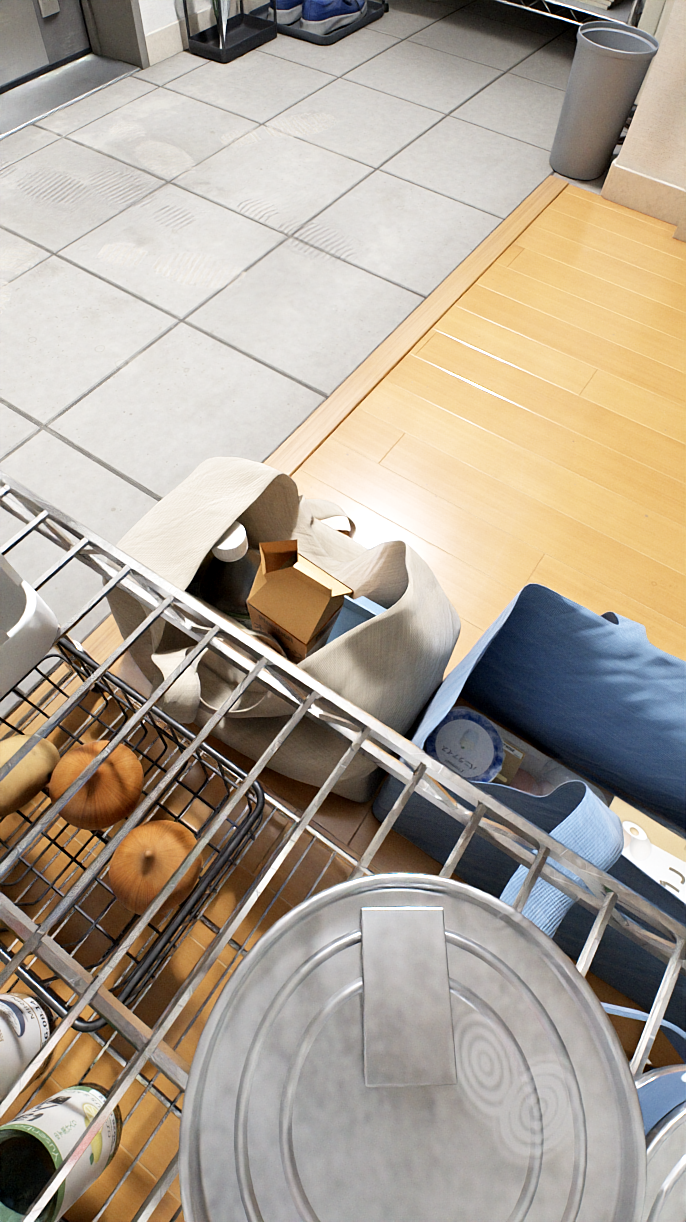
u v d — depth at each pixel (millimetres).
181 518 531
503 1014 94
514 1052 91
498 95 1386
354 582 561
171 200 1135
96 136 1241
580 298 1034
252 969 95
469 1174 84
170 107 1309
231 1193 83
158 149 1222
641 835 506
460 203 1162
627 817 513
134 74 1384
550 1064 91
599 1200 83
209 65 1416
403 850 601
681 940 170
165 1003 534
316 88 1372
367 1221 82
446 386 921
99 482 811
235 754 641
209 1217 81
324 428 866
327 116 1310
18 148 1212
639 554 782
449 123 1312
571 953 548
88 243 1063
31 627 186
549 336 983
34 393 885
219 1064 90
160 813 610
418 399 906
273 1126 86
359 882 98
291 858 594
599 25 1087
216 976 545
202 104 1320
